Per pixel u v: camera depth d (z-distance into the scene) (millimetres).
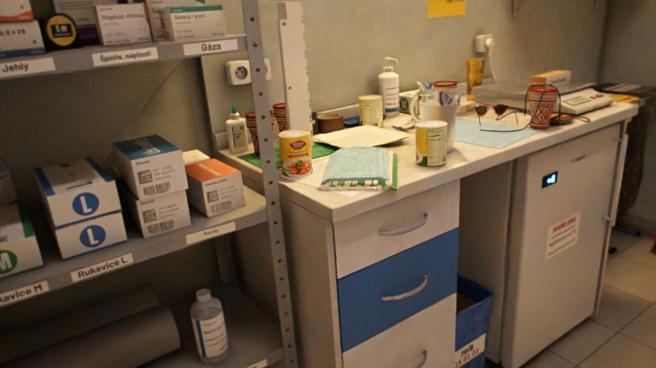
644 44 2408
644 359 1747
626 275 2265
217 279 1566
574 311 1840
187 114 1373
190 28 942
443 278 1289
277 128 1536
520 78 1913
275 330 1300
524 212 1468
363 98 1543
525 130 1421
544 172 1465
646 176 2556
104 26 913
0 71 749
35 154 1180
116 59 840
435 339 1339
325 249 1037
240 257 1507
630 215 2676
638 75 2466
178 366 1190
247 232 1401
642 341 1836
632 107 1622
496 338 1695
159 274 1446
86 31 1030
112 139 1274
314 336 1197
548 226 1561
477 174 1581
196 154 1306
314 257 1089
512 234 1525
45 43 886
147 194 961
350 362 1158
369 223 1078
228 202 1091
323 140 1409
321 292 1104
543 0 2183
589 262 1808
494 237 1588
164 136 1351
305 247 1114
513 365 1667
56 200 885
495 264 1613
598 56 2577
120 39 936
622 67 2519
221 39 938
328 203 997
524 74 2239
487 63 2068
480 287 1628
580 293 1831
